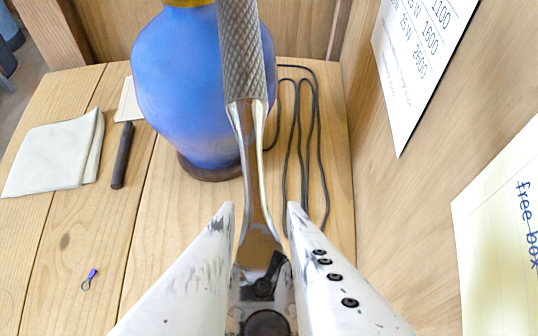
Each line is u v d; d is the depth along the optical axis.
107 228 0.435
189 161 0.426
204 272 0.076
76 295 0.417
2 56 1.421
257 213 0.111
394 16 0.238
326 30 0.479
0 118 1.474
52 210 0.446
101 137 0.465
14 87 1.529
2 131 1.447
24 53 1.612
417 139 0.232
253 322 0.120
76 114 0.486
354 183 0.432
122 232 0.432
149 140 0.464
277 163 0.447
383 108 0.305
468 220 0.166
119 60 0.566
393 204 0.291
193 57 0.243
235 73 0.097
